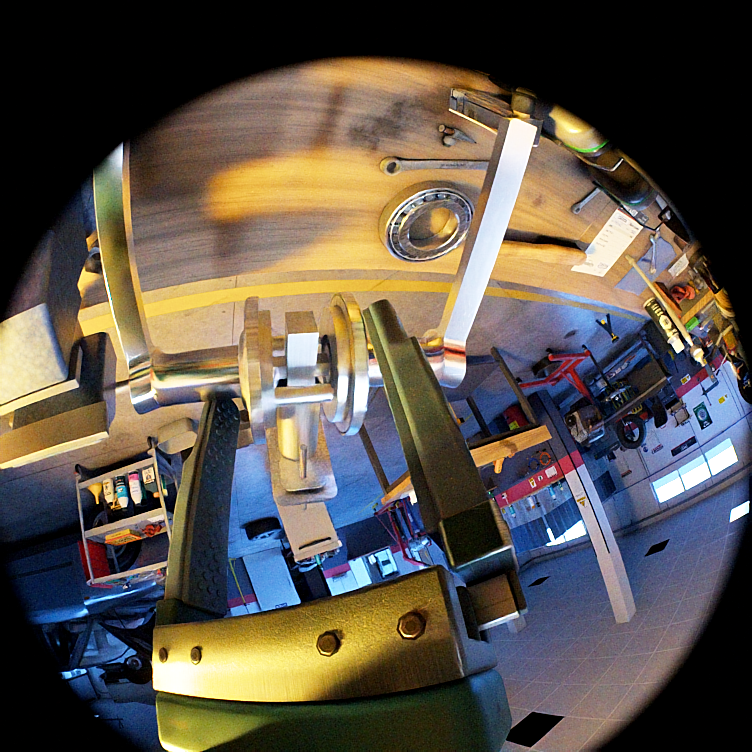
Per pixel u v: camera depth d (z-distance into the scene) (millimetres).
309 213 298
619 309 3054
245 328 119
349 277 1581
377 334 115
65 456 1733
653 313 793
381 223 335
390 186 294
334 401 149
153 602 3379
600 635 3807
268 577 8809
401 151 252
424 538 7641
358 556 9942
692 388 5528
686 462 6002
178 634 67
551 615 5875
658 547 5349
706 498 5389
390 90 177
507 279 523
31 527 2266
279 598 8642
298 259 353
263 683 52
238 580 8536
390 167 270
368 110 196
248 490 3931
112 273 88
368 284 1677
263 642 57
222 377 136
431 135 237
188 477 121
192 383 133
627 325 3648
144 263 259
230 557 8266
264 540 7574
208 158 192
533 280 547
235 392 143
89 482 1863
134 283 99
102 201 65
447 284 1886
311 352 141
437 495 71
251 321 120
